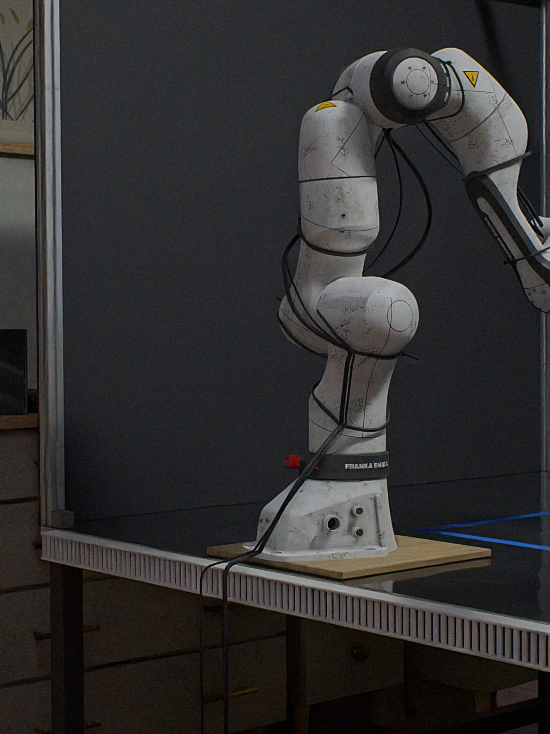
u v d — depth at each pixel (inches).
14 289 141.82
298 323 86.71
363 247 85.83
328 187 83.78
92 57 102.09
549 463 131.77
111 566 92.19
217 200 109.16
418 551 85.43
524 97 130.17
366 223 84.32
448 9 123.95
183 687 133.37
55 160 99.09
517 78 129.54
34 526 123.16
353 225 83.95
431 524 99.54
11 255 141.53
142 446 105.44
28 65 141.74
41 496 100.11
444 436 124.79
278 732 153.63
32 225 142.92
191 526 99.32
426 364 123.25
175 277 106.92
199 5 107.73
